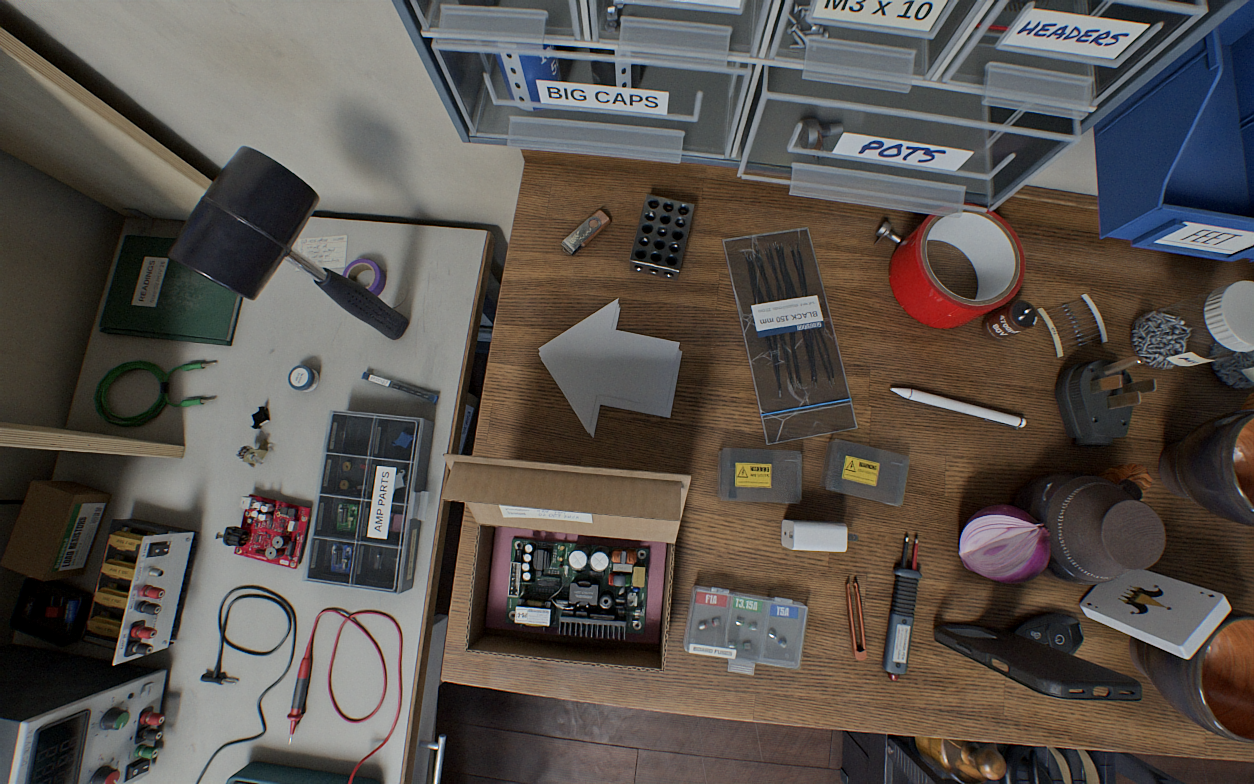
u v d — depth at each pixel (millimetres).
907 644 466
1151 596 437
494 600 478
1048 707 467
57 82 446
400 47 430
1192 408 511
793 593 487
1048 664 364
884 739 1045
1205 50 236
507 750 1291
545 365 521
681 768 1282
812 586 488
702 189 552
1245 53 303
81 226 697
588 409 513
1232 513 427
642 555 483
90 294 722
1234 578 484
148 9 405
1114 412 476
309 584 645
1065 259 538
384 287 707
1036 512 459
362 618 638
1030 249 540
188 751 613
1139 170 271
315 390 685
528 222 548
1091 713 466
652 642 471
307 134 567
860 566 490
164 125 569
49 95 459
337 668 629
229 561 650
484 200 682
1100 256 538
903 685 473
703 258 540
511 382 521
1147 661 439
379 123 537
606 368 519
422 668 638
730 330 527
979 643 418
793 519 498
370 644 633
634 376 518
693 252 541
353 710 621
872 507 499
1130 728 463
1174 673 406
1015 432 509
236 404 683
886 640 475
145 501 663
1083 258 538
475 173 619
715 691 474
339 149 592
